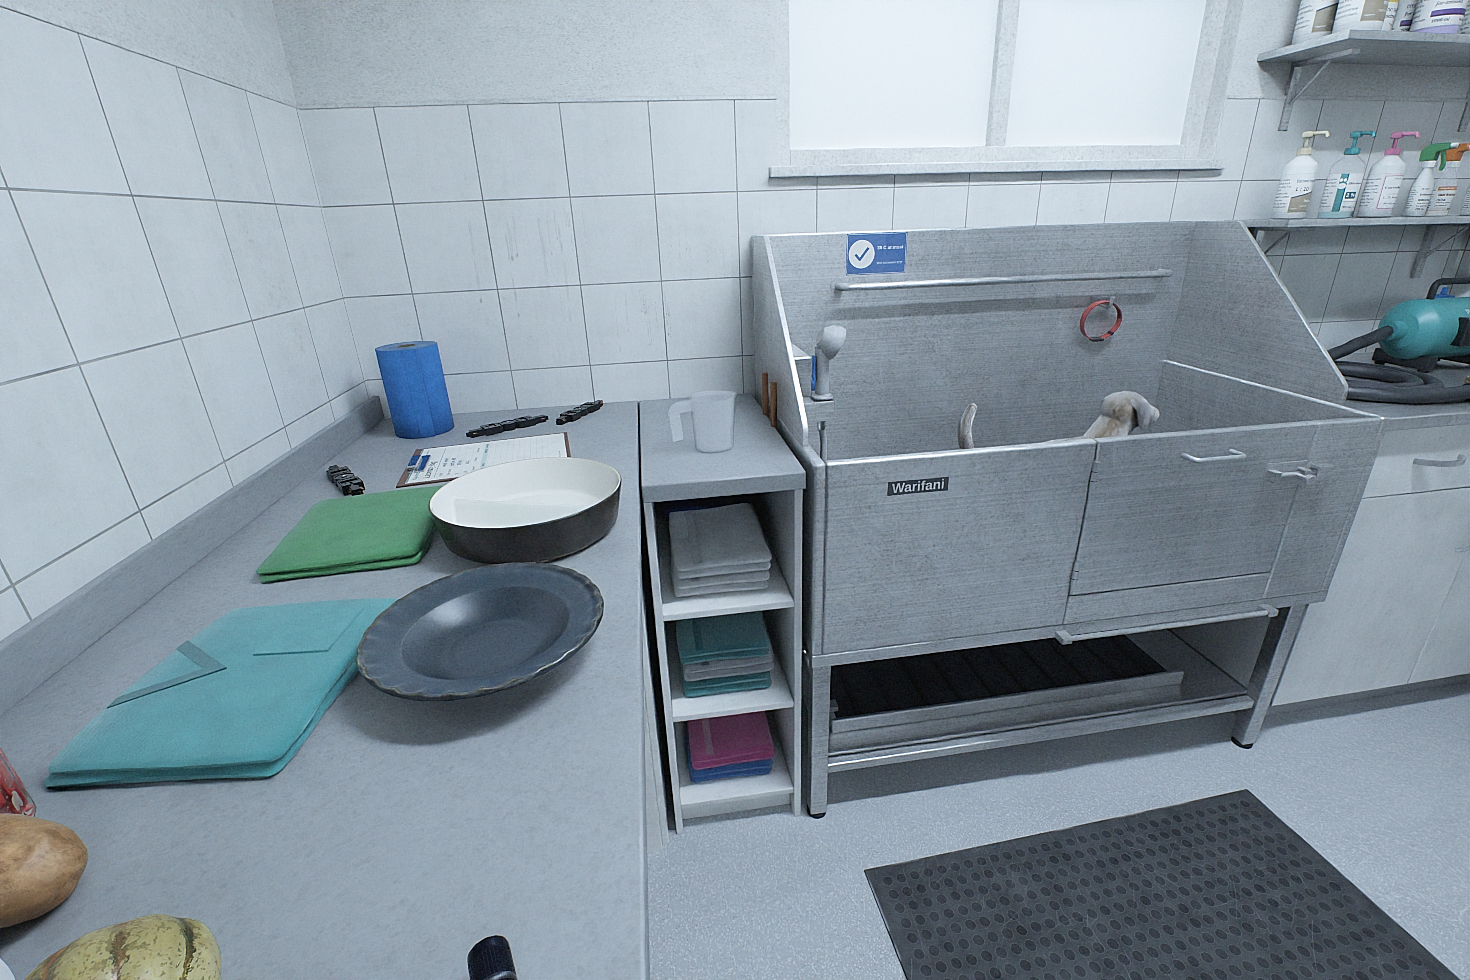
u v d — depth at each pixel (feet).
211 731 1.887
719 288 5.395
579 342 5.395
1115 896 4.363
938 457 3.909
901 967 4.017
